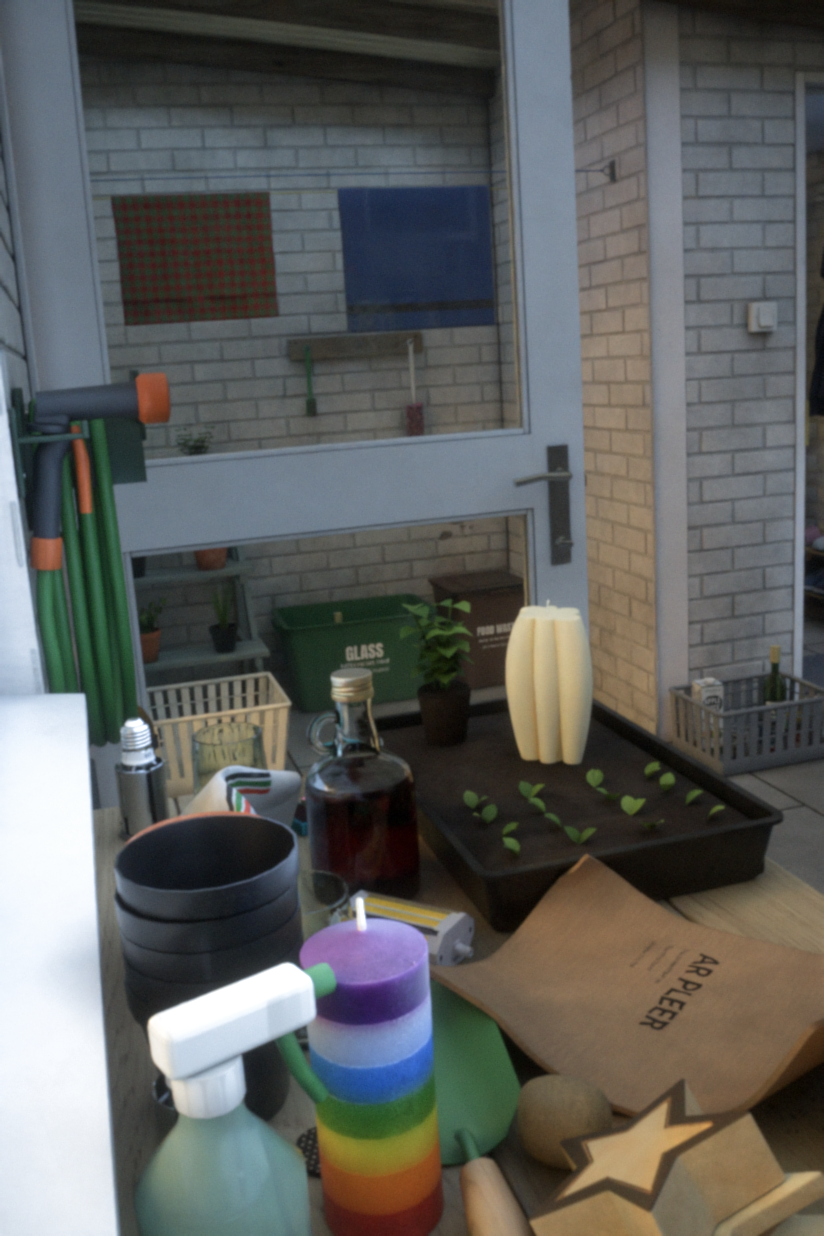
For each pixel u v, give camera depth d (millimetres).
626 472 3527
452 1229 534
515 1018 667
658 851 827
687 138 3200
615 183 3360
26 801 845
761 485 3486
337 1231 532
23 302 1742
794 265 3380
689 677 3546
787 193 3323
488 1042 641
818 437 5139
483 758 1048
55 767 924
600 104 3389
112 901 903
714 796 925
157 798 1016
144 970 582
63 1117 479
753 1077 621
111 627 1478
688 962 751
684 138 3197
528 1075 650
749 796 892
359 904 515
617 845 845
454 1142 591
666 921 801
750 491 3479
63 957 617
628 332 3409
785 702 3249
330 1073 509
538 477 2082
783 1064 553
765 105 3249
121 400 1147
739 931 794
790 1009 688
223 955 571
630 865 824
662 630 3484
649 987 724
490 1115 599
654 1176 468
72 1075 510
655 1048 659
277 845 644
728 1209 473
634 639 3614
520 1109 569
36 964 607
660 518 3407
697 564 3476
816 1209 529
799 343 3426
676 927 795
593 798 938
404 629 1072
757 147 3268
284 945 595
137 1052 695
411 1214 523
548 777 991
